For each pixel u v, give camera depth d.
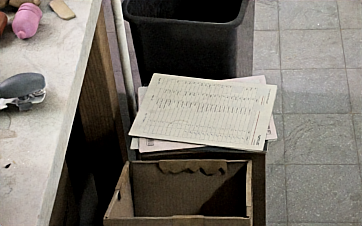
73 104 1.266
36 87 1.197
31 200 1.082
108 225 1.463
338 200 2.086
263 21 2.677
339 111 2.337
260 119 1.782
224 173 1.719
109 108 1.872
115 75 2.499
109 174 2.025
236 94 1.847
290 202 2.088
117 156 1.980
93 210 2.095
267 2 2.757
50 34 1.357
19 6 1.392
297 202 2.087
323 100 2.375
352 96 2.383
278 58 2.529
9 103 1.230
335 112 2.334
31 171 1.122
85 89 1.834
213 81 1.884
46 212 1.099
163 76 1.904
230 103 1.826
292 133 2.277
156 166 1.722
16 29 1.327
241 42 2.011
